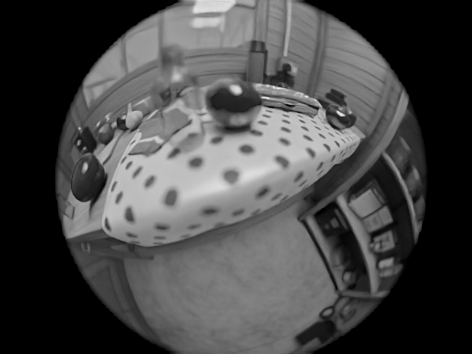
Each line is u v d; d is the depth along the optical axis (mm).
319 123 179
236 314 364
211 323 267
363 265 299
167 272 530
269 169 86
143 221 58
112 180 68
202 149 97
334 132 165
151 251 470
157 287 397
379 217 222
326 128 168
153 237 78
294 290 486
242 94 74
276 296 472
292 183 111
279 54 290
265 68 371
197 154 93
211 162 87
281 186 102
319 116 224
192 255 675
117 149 112
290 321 252
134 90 201
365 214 320
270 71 385
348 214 397
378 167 290
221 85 71
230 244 764
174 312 264
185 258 649
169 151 96
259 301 453
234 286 545
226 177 78
